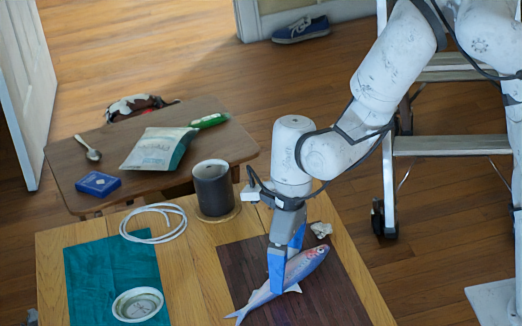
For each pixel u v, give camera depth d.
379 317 1.734
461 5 1.477
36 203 3.652
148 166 2.394
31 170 3.666
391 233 3.104
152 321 1.809
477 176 3.401
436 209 3.269
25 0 4.094
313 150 1.636
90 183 2.377
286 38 4.520
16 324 3.059
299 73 4.263
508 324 1.721
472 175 3.411
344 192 3.431
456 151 3.017
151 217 2.106
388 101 1.549
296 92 4.117
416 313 2.847
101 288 1.916
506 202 3.248
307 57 4.387
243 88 4.215
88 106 4.274
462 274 2.967
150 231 2.059
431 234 3.157
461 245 3.087
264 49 4.520
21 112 3.656
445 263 3.023
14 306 3.139
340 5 4.621
